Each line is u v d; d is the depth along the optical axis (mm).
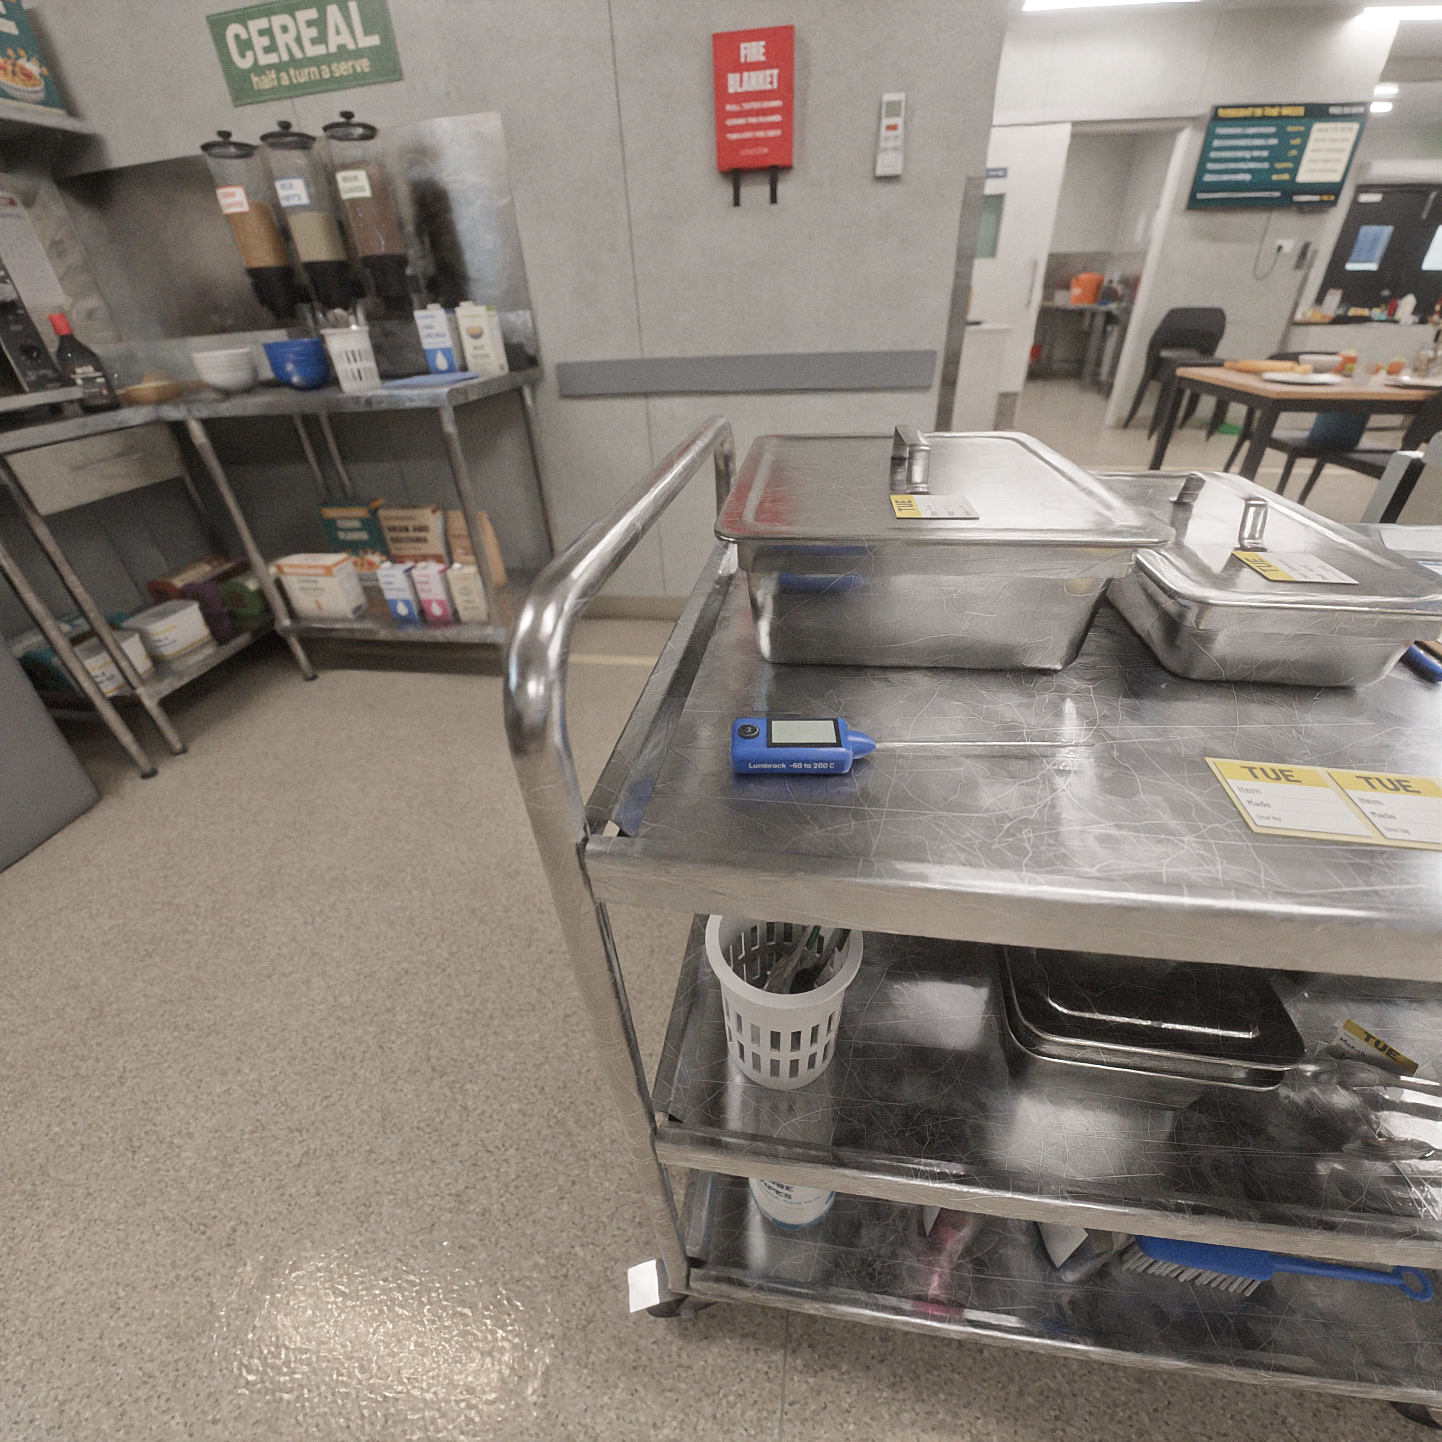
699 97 1560
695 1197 719
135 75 1696
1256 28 3944
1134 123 4313
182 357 2145
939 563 367
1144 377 5053
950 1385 689
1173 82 4165
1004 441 568
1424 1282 565
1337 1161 427
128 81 1706
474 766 1706
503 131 1659
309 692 2083
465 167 1716
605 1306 762
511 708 244
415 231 1823
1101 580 364
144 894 1358
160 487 2306
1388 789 304
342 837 1491
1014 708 381
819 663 431
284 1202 864
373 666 2220
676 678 409
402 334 1971
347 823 1532
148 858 1452
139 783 1699
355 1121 955
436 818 1536
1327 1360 577
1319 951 243
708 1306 746
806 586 390
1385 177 6964
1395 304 6730
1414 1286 618
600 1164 897
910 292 1726
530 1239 823
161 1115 966
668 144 1624
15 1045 1066
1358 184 7154
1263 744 341
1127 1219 407
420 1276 792
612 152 1651
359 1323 752
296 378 1615
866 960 586
